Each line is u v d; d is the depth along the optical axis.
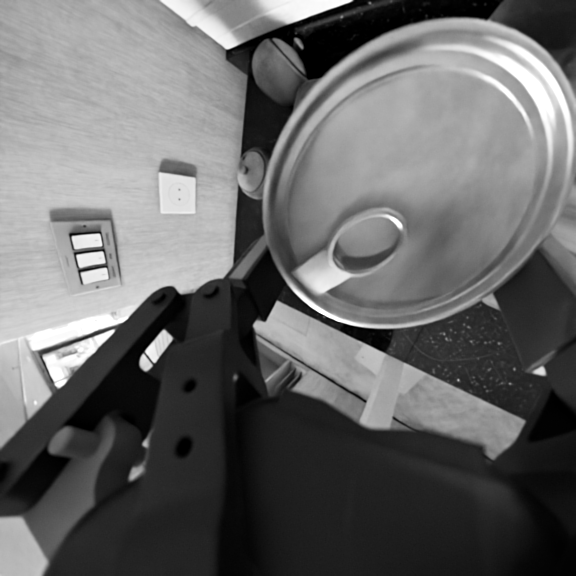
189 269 0.536
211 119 0.439
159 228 0.436
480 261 0.054
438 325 0.356
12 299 0.278
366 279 0.064
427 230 0.052
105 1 0.247
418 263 0.058
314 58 0.368
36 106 0.237
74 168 0.291
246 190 0.460
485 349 0.319
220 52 0.397
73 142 0.279
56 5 0.215
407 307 0.066
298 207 0.055
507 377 0.307
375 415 0.832
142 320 0.055
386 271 0.061
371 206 0.051
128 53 0.289
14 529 0.949
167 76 0.343
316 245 0.060
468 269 0.056
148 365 4.635
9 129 0.225
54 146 0.265
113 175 0.336
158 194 0.409
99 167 0.316
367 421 0.798
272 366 1.883
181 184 0.432
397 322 0.068
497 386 0.318
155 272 0.462
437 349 0.365
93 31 0.250
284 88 0.339
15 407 1.726
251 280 0.064
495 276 0.054
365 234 0.056
